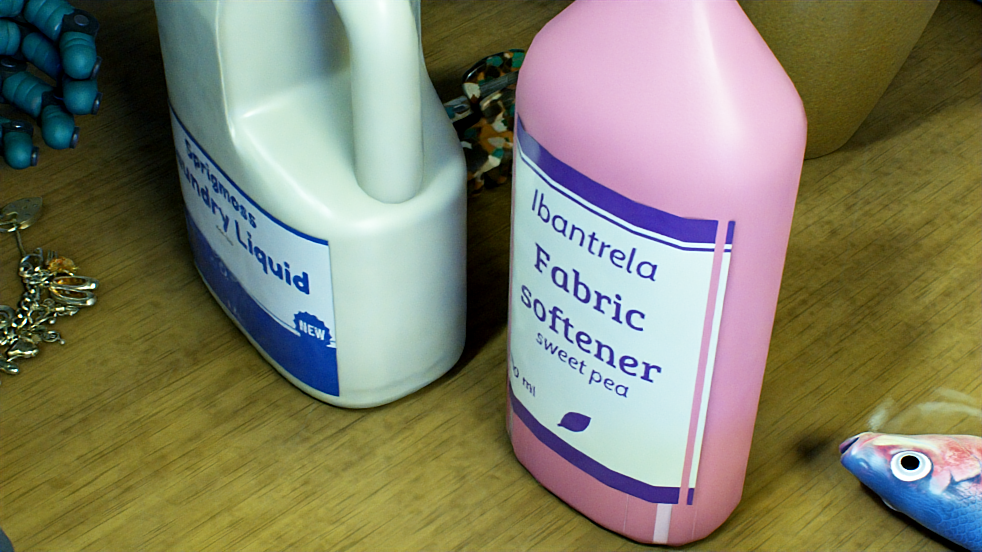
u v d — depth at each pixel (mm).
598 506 577
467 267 690
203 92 575
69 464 605
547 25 496
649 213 478
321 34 570
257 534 583
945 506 559
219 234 623
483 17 829
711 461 549
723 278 488
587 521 590
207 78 566
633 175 473
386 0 519
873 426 627
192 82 581
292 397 632
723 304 497
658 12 459
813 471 609
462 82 709
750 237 481
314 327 596
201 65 566
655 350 513
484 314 669
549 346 546
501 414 628
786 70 686
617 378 529
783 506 597
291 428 621
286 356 621
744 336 513
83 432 617
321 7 563
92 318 663
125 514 588
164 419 623
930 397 639
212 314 666
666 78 460
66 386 635
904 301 679
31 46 647
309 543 580
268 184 567
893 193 731
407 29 525
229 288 639
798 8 655
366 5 518
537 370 560
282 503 594
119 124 758
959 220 718
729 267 486
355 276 574
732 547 582
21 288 675
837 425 627
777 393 639
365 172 559
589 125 476
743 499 599
